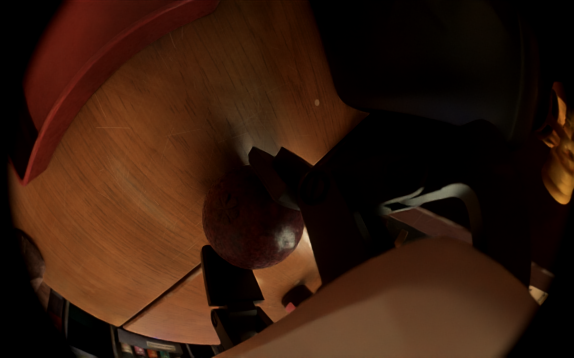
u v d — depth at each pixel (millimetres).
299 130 139
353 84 122
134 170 67
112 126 51
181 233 97
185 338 118
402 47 71
